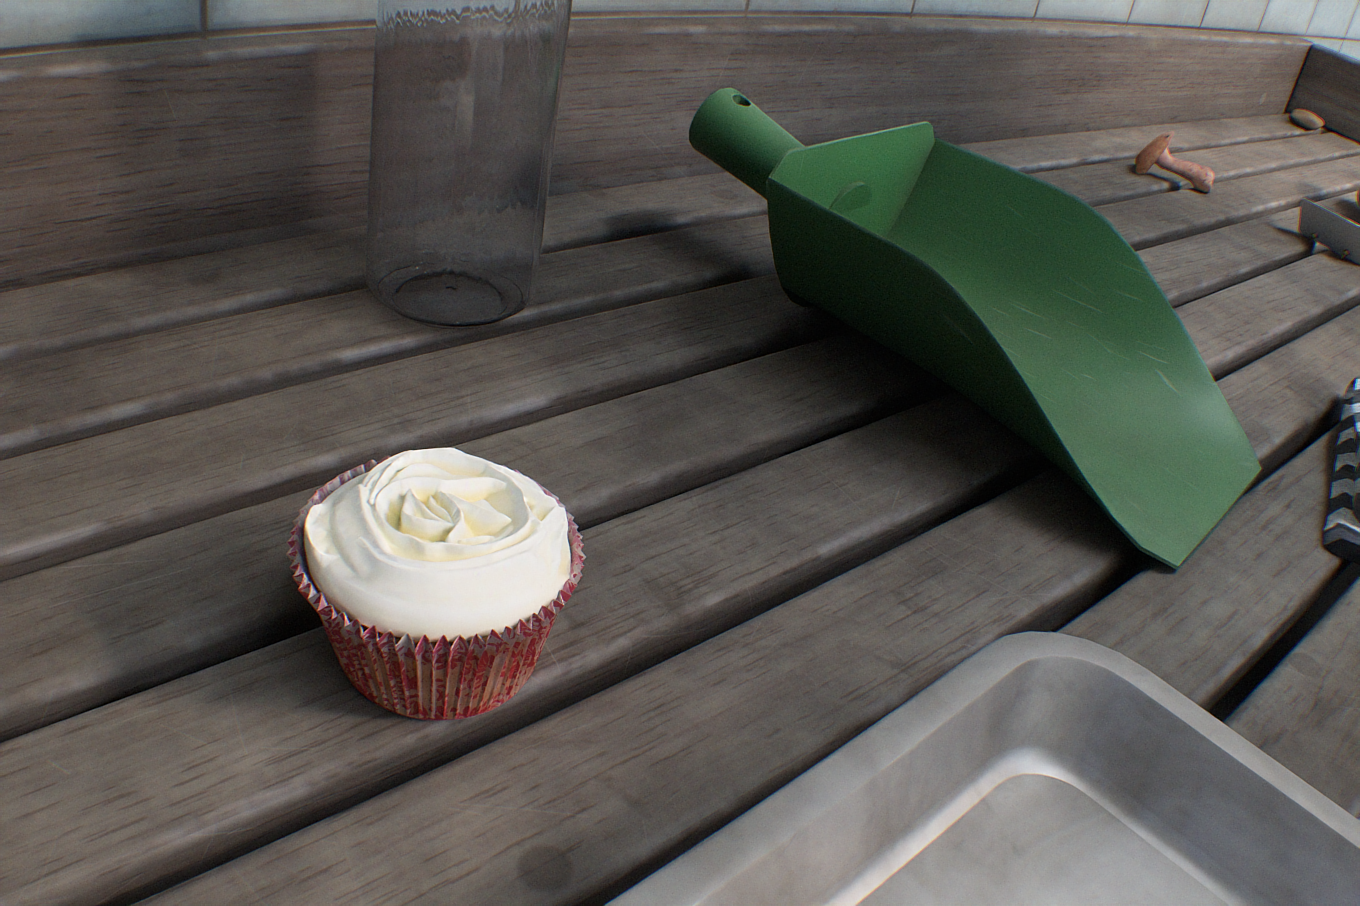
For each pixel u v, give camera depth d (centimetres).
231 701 24.8
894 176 47.0
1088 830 25.5
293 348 38.0
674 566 31.7
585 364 40.3
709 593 31.0
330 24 44.4
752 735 26.8
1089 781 26.7
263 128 42.3
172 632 26.2
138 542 28.6
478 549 24.2
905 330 39.7
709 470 36.9
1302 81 110.6
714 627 31.4
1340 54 106.9
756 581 31.9
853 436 39.3
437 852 22.6
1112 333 44.2
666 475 35.6
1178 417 42.5
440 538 24.9
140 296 39.2
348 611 23.2
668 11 55.7
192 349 36.9
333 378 36.8
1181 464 40.7
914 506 36.4
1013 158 73.2
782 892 21.3
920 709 24.2
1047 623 34.3
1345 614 35.2
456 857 22.6
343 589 23.2
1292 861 23.4
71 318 37.2
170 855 21.6
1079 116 83.7
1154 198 72.2
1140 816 25.9
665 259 49.1
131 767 22.8
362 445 34.0
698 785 25.3
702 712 27.2
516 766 24.9
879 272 38.5
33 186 37.4
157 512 30.0
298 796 23.4
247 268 42.3
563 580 25.2
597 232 50.6
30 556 27.8
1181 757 25.2
